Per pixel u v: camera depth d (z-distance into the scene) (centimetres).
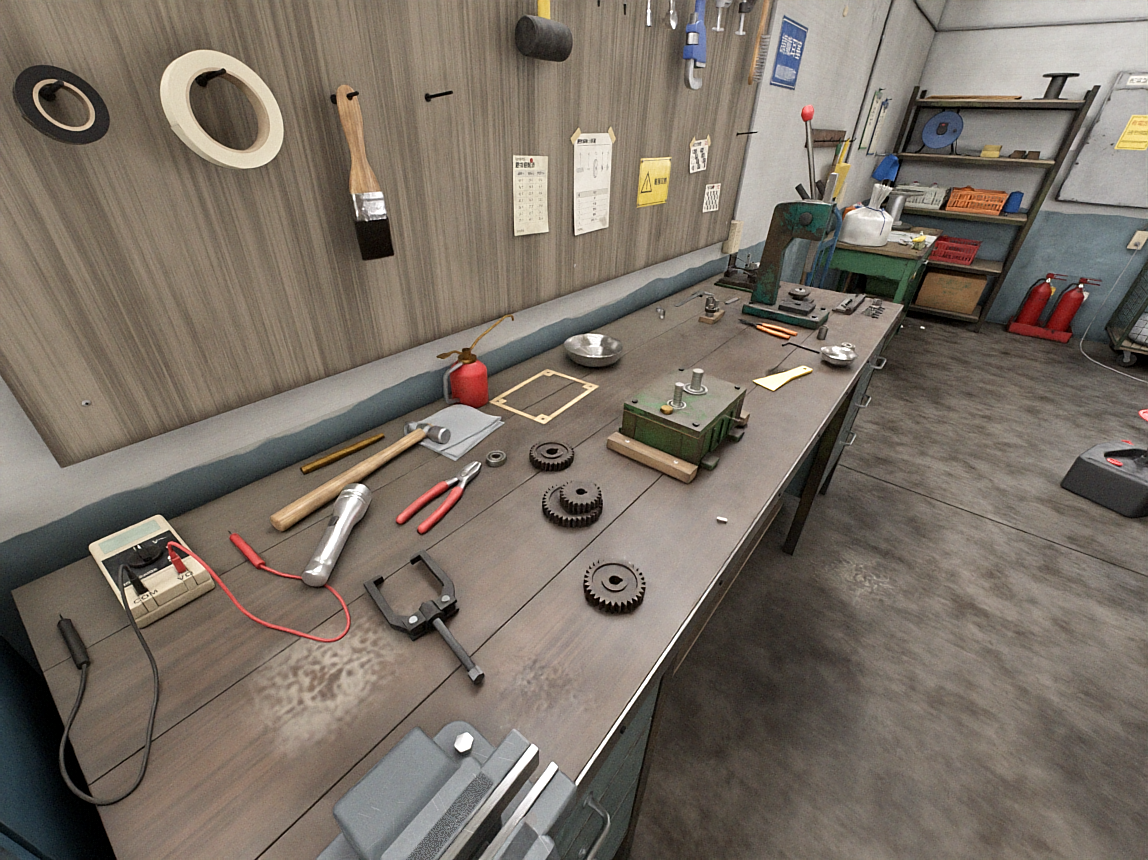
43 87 47.6
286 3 60.1
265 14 58.9
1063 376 339.0
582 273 126.8
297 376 77.3
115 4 49.4
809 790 120.4
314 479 80.7
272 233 67.6
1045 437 268.2
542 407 103.7
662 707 72.7
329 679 52.3
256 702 50.0
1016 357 365.8
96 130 47.9
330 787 43.9
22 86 43.8
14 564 60.8
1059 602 172.3
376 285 82.6
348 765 45.5
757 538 162.3
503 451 89.4
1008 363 355.4
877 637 157.7
